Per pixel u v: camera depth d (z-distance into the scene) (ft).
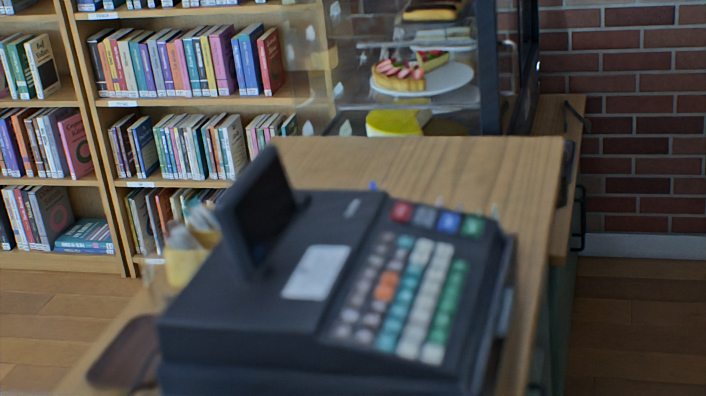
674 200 10.556
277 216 4.142
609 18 9.852
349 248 4.338
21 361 10.385
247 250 3.829
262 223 3.997
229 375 3.950
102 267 12.007
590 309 10.093
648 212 10.698
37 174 11.690
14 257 12.203
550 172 6.194
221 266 4.315
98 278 11.924
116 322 5.080
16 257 12.194
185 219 11.346
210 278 4.225
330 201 4.814
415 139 6.962
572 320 9.944
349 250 4.320
